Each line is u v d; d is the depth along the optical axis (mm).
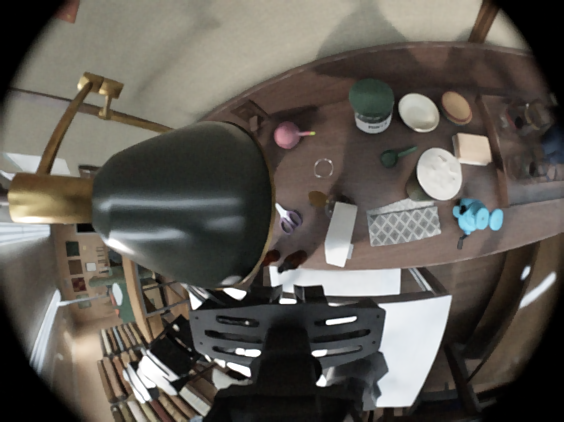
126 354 1891
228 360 91
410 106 287
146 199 76
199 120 435
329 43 225
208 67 266
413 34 149
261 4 140
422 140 283
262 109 412
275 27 191
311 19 172
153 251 84
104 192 64
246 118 440
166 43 171
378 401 237
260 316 98
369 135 348
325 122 403
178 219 86
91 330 2143
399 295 315
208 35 185
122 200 69
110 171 67
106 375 1037
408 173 305
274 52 252
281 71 310
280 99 374
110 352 1692
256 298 134
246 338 108
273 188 121
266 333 90
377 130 312
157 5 90
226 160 104
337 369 282
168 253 88
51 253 1743
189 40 184
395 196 320
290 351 62
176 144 94
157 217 80
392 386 234
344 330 92
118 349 1964
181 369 108
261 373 52
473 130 204
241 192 104
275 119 469
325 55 259
